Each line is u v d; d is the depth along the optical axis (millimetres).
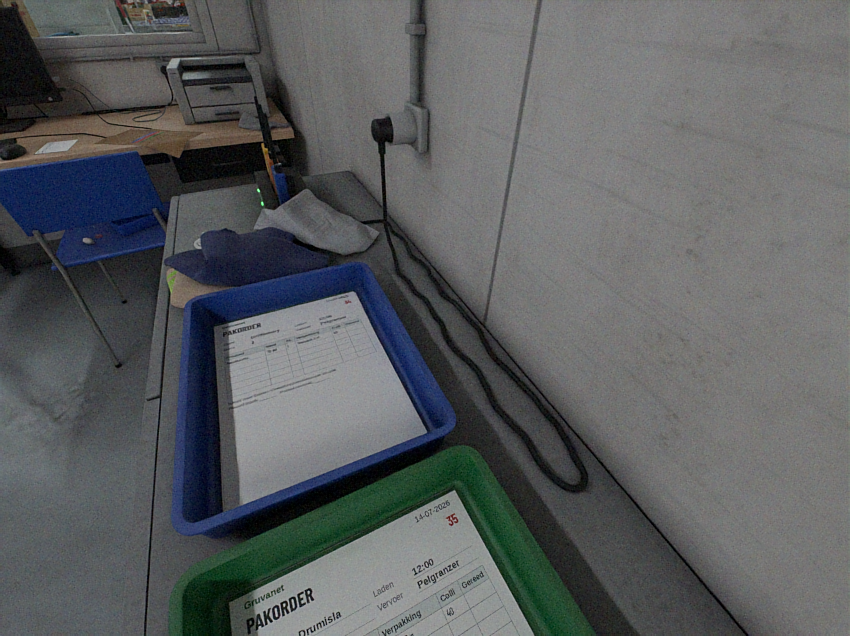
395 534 329
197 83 1506
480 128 439
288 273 585
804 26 173
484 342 516
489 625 281
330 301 576
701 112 225
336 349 498
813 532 227
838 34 164
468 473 355
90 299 1805
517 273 449
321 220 676
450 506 348
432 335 533
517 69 358
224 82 1544
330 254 692
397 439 399
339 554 315
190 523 290
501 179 429
